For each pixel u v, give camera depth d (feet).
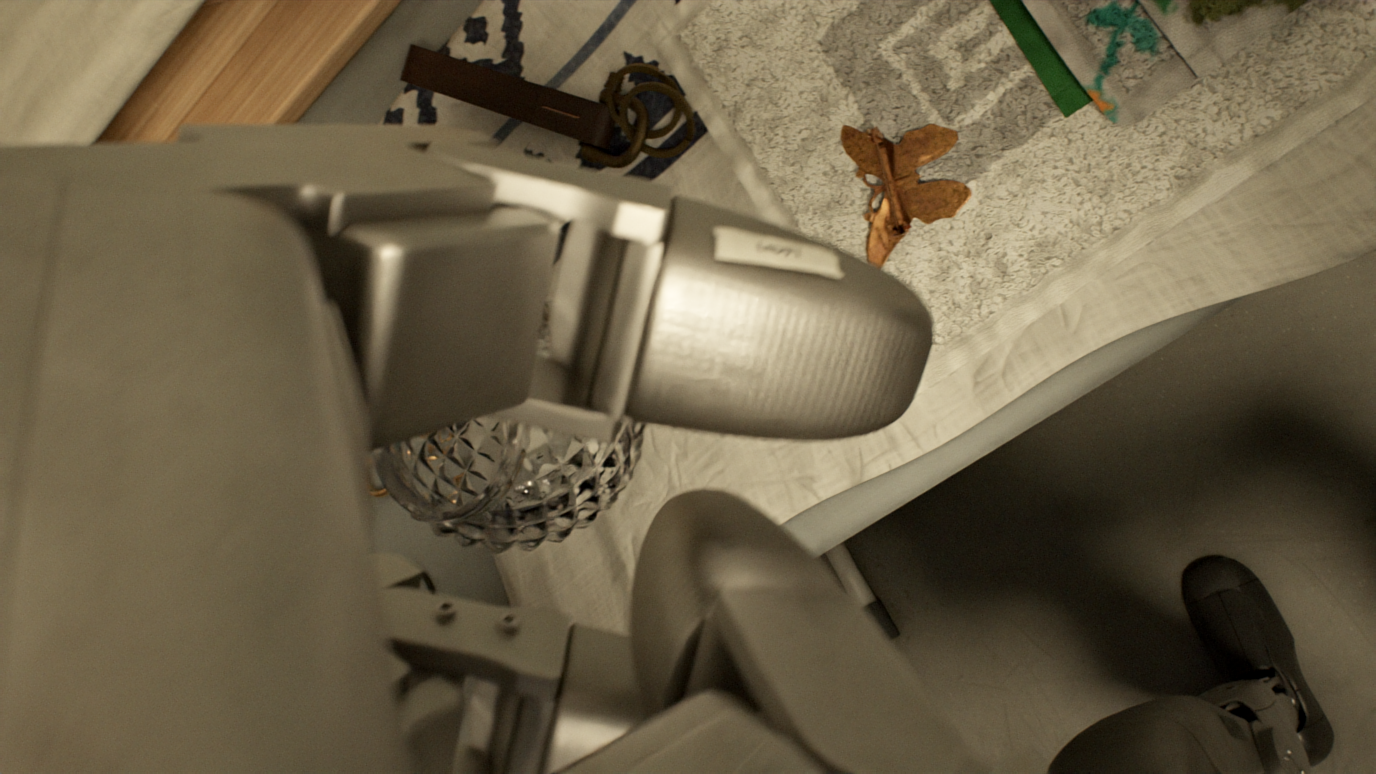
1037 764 0.308
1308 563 3.640
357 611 0.184
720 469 1.441
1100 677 3.964
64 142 1.624
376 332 0.325
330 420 0.213
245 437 0.192
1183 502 3.832
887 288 0.410
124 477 0.174
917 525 4.312
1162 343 1.208
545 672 0.452
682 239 0.390
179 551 0.168
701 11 1.450
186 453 0.183
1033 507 4.089
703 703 0.320
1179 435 3.841
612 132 1.515
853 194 1.339
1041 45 1.223
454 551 1.673
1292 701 3.524
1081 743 2.182
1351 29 1.079
